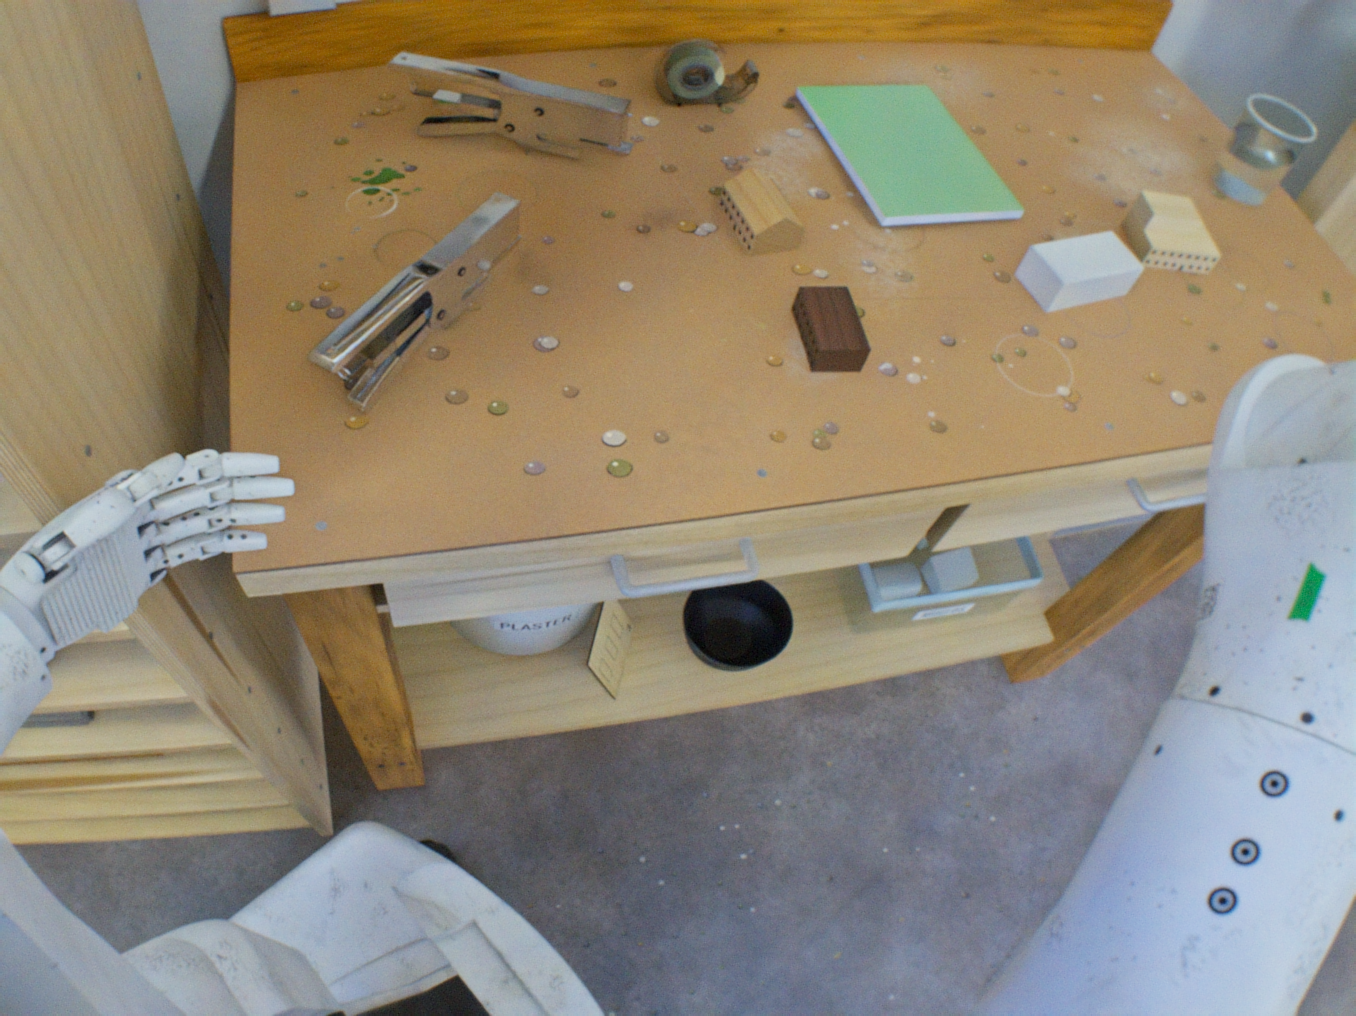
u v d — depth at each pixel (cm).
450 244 71.4
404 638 139.6
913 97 92.0
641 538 68.6
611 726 147.6
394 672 99.4
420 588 76.0
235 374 75.6
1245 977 18.7
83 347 58.9
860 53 100.2
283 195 87.6
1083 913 22.8
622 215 84.6
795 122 92.4
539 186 87.1
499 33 97.3
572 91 82.3
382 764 129.4
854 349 71.4
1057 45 102.5
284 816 131.4
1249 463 27.5
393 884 100.3
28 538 53.7
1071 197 86.0
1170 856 21.5
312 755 132.5
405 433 71.8
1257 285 79.0
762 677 133.8
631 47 100.5
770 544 77.3
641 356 75.3
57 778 104.7
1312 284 79.1
